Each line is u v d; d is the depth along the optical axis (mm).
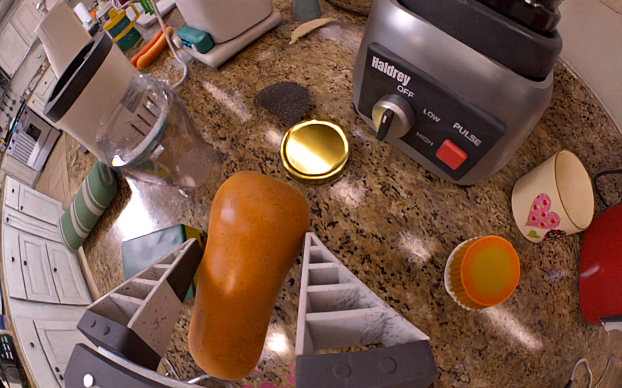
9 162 883
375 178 224
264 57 296
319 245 108
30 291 424
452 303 178
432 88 136
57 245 931
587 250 145
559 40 75
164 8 448
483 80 108
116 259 213
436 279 187
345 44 293
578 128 178
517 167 215
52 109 105
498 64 98
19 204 609
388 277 193
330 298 82
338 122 247
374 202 216
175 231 185
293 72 279
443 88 131
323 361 52
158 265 96
